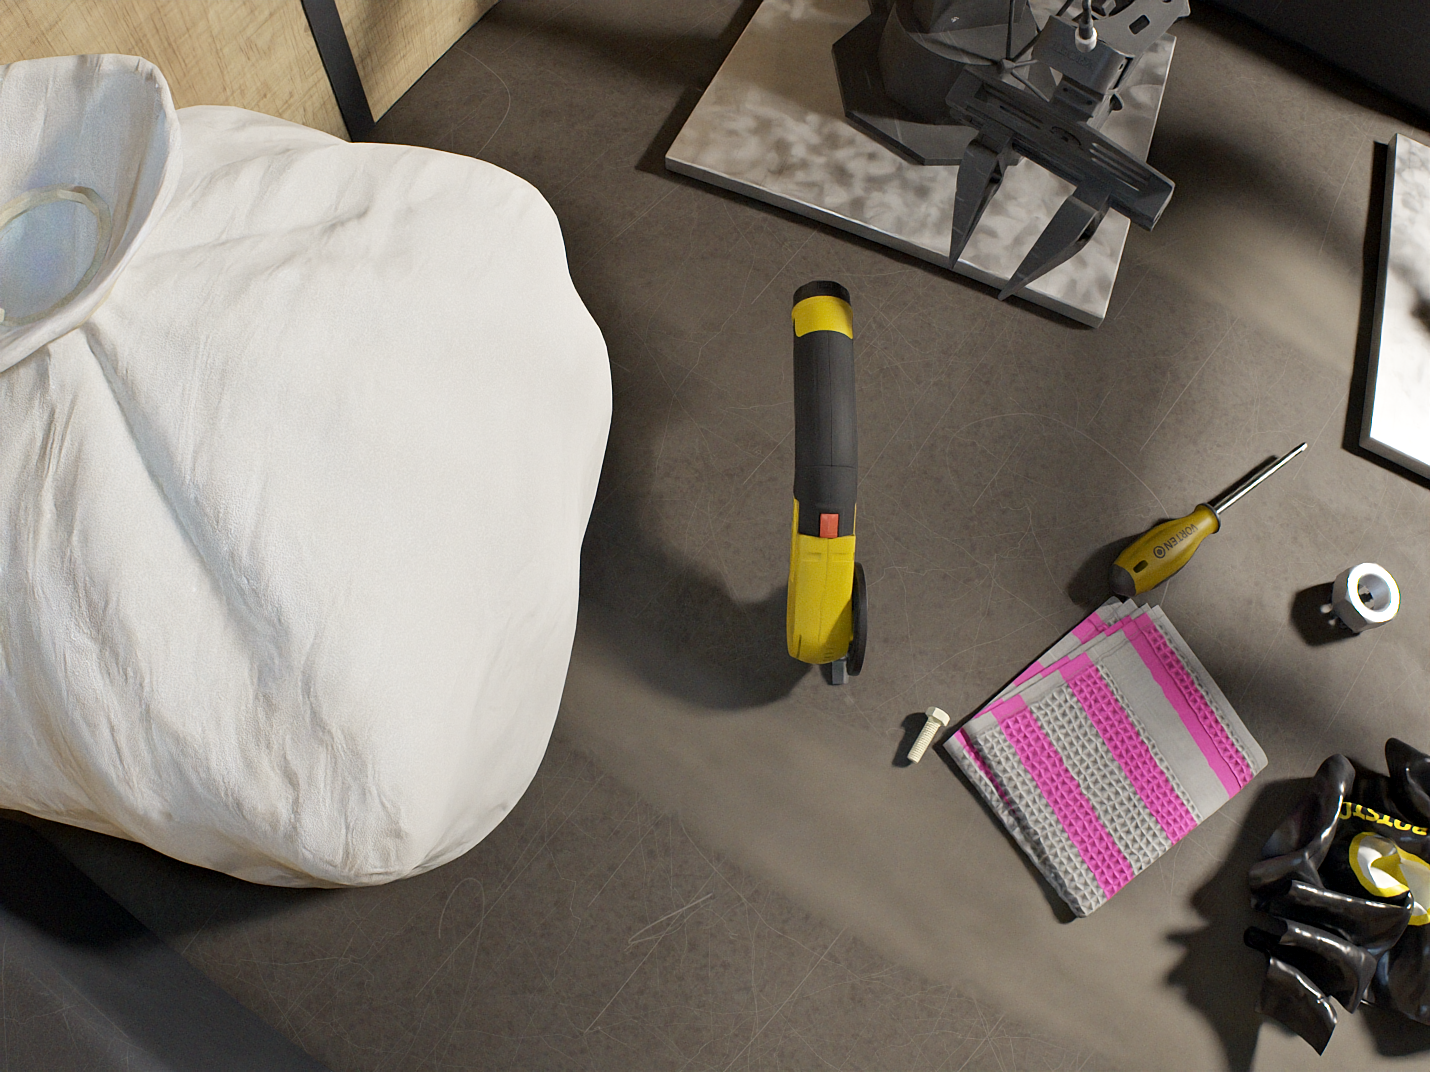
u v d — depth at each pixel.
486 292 0.457
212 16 0.650
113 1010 0.458
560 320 0.501
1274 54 0.959
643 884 0.665
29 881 0.540
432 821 0.433
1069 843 0.666
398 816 0.411
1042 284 0.814
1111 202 0.612
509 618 0.478
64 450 0.342
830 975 0.646
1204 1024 0.633
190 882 0.654
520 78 0.910
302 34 0.742
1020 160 0.857
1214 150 0.903
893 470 0.773
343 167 0.437
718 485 0.766
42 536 0.340
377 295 0.403
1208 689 0.707
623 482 0.765
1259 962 0.647
